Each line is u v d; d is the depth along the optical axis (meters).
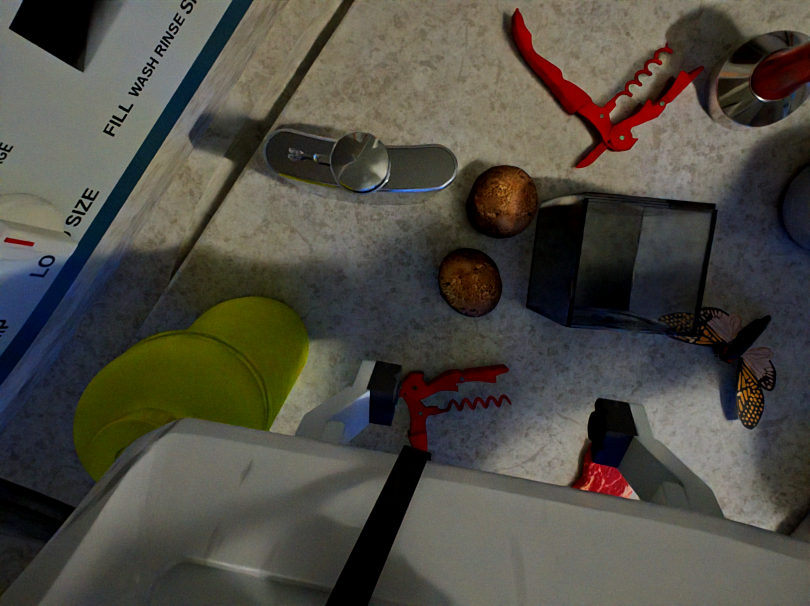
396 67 0.330
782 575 0.117
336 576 0.109
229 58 0.307
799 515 0.387
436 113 0.335
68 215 0.279
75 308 0.325
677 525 0.123
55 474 0.359
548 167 0.344
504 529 0.119
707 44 0.339
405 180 0.235
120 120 0.270
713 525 0.124
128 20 0.245
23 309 0.293
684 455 0.377
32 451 0.356
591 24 0.333
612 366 0.365
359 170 0.215
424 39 0.329
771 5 0.339
